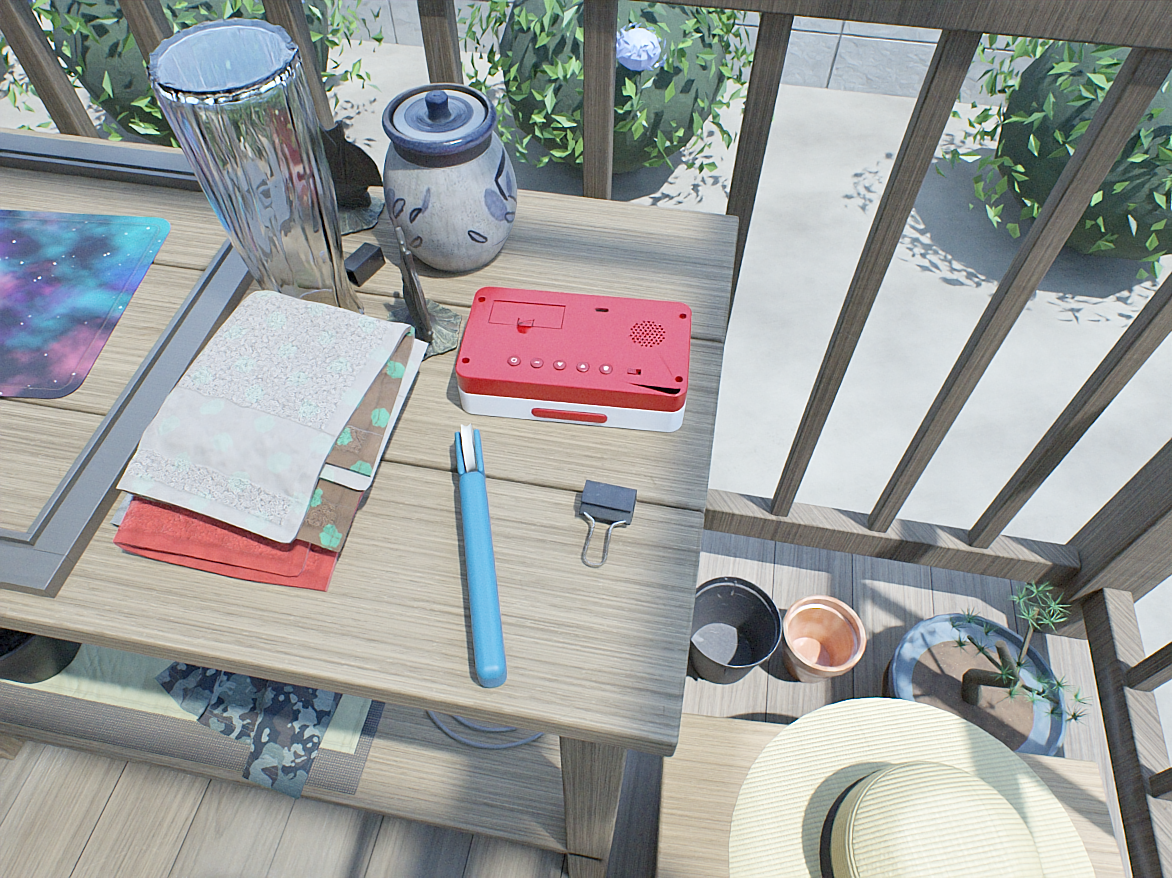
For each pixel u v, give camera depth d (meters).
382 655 0.449
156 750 0.901
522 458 0.528
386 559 0.485
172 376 0.553
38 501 0.508
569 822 0.723
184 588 0.473
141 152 0.705
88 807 1.053
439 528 0.497
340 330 0.506
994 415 2.012
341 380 0.485
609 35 0.632
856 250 2.374
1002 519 1.038
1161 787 0.901
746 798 0.834
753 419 2.002
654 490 0.514
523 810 0.867
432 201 0.564
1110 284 2.291
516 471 0.522
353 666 0.446
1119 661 1.008
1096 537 1.061
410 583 0.475
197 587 0.473
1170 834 0.891
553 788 0.880
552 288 0.623
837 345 0.850
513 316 0.549
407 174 0.561
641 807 1.055
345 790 0.878
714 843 0.812
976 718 1.056
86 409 0.553
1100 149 0.631
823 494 1.873
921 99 0.634
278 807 1.054
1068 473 1.910
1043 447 0.928
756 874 0.790
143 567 0.481
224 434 0.462
